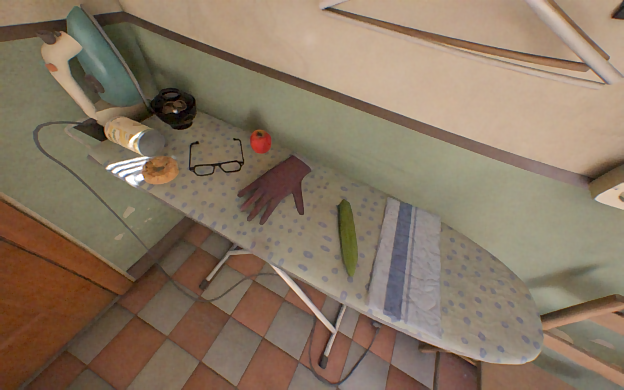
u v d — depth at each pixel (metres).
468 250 0.575
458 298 0.497
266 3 0.525
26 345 0.928
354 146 0.670
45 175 0.740
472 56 0.343
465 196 0.612
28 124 0.666
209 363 1.067
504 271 0.550
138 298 1.200
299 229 0.560
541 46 0.383
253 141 0.668
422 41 0.362
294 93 0.645
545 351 0.889
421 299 0.482
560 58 0.383
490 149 0.509
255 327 1.172
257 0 0.530
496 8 0.377
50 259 0.855
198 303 1.212
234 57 0.657
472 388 1.125
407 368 1.138
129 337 1.100
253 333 1.155
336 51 0.522
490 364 0.792
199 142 0.711
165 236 1.299
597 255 0.565
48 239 0.808
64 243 0.854
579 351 0.681
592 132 0.425
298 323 1.203
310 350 1.137
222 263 1.337
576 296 0.667
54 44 0.572
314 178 0.670
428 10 0.411
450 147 0.546
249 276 1.318
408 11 0.423
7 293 0.801
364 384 1.081
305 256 0.519
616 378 0.684
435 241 0.575
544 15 0.291
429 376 1.130
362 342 1.182
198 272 1.308
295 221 0.572
